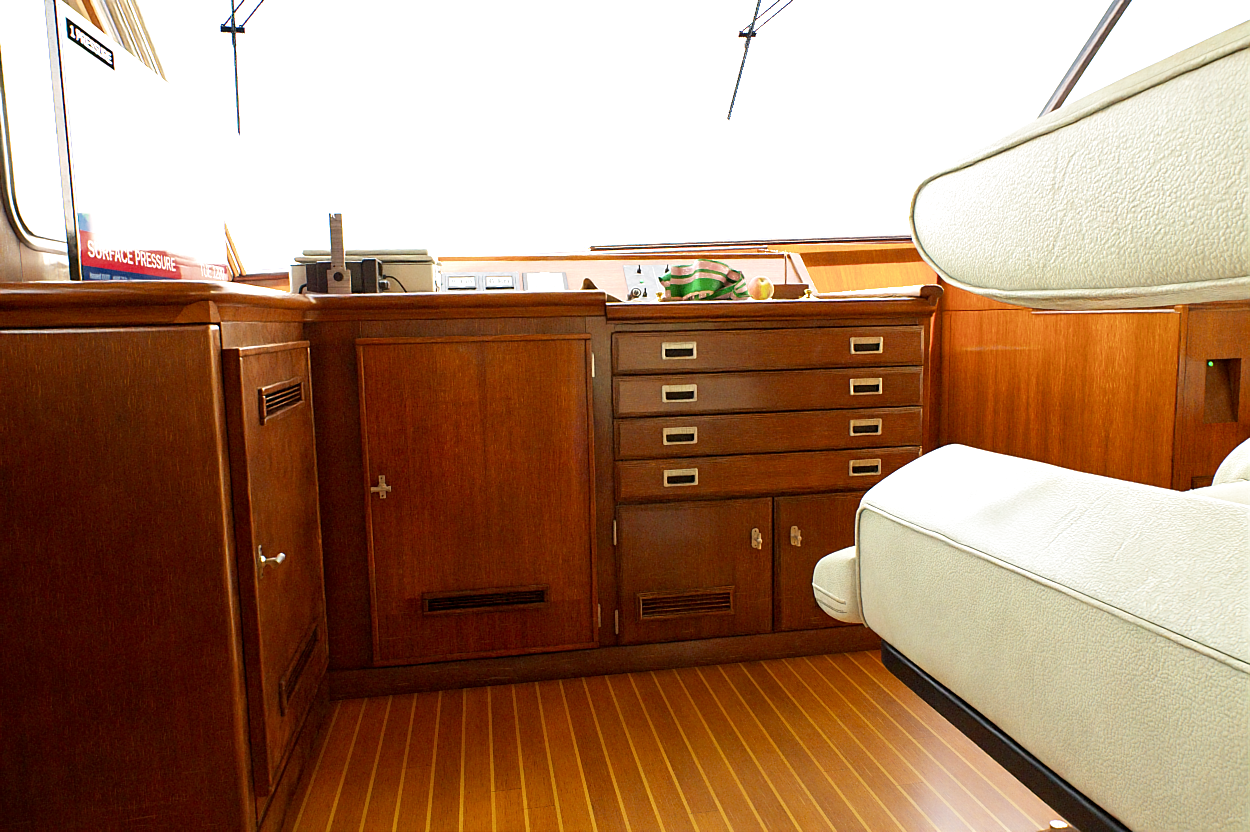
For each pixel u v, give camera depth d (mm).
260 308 1425
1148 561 556
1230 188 400
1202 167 415
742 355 1974
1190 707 490
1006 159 568
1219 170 405
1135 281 467
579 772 1582
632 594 1990
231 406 1232
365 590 1901
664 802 1478
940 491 808
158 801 1237
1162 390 2263
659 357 1940
